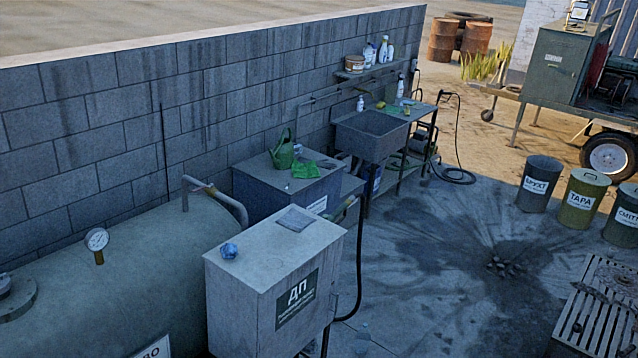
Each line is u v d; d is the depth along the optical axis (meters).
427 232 4.427
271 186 3.342
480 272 3.955
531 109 7.966
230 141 3.483
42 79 2.278
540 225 4.689
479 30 9.932
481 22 10.346
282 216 2.360
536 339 3.332
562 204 4.734
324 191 3.636
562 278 3.967
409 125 4.636
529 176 4.774
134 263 2.237
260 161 3.656
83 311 2.003
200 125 3.191
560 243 4.432
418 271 3.905
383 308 3.491
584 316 2.825
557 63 5.709
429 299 3.615
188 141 3.156
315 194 3.543
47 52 2.408
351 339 3.204
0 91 2.152
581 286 3.027
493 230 4.543
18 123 2.262
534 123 7.233
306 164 3.656
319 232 2.280
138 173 2.923
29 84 2.240
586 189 4.459
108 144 2.687
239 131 3.522
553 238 4.498
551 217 4.843
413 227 4.484
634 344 2.654
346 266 3.892
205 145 3.298
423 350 3.167
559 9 7.910
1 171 2.278
